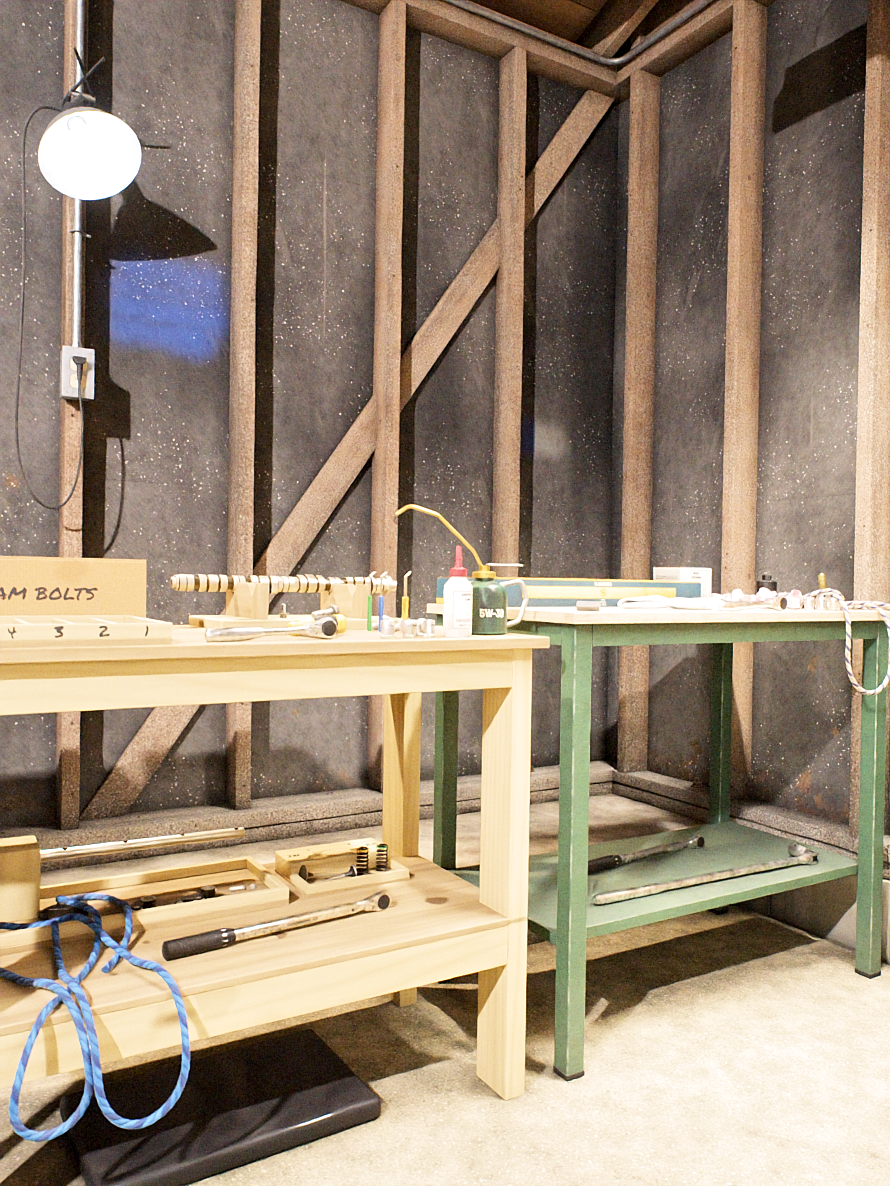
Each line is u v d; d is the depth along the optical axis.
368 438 2.511
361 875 1.664
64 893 1.517
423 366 2.595
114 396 2.188
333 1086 1.454
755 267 2.460
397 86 2.461
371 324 2.532
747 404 2.455
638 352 2.789
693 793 2.555
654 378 2.825
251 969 1.270
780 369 2.416
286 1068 1.506
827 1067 1.604
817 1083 1.551
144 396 2.223
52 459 2.120
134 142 1.927
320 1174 1.292
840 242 2.262
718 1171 1.313
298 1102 1.408
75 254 2.034
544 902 1.727
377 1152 1.344
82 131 1.886
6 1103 1.453
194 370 2.283
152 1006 1.190
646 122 2.786
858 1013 1.810
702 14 2.546
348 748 2.524
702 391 2.653
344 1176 1.289
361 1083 1.465
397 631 1.575
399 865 1.682
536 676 2.849
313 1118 1.369
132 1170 1.240
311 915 1.423
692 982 1.938
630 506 2.786
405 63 2.571
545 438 2.851
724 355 2.582
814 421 2.323
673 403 2.755
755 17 2.440
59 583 1.348
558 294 2.864
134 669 1.169
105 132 1.948
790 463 2.387
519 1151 1.352
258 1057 1.539
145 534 2.231
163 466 2.251
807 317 2.344
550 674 2.878
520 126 2.670
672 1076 1.566
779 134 2.423
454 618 1.425
